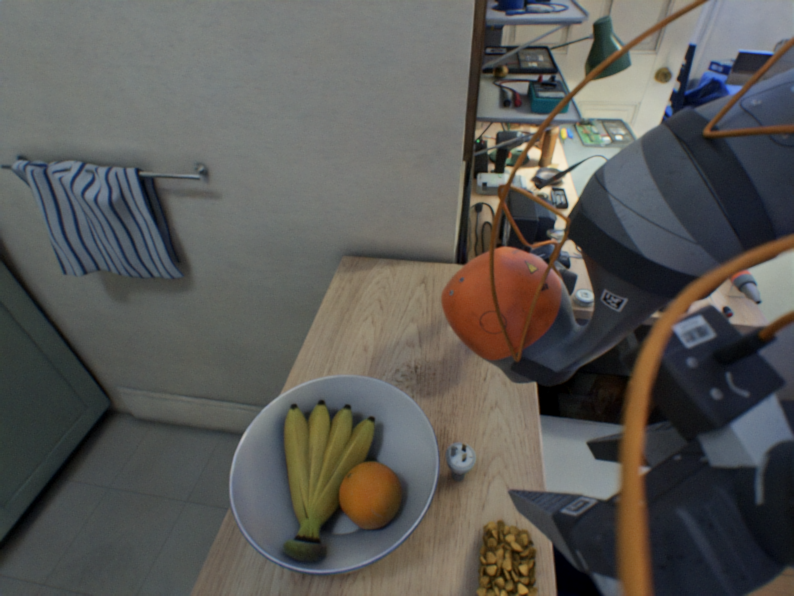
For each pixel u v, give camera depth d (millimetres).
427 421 547
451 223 929
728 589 161
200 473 1565
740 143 284
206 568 517
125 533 1414
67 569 1338
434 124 799
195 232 1072
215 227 1050
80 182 945
